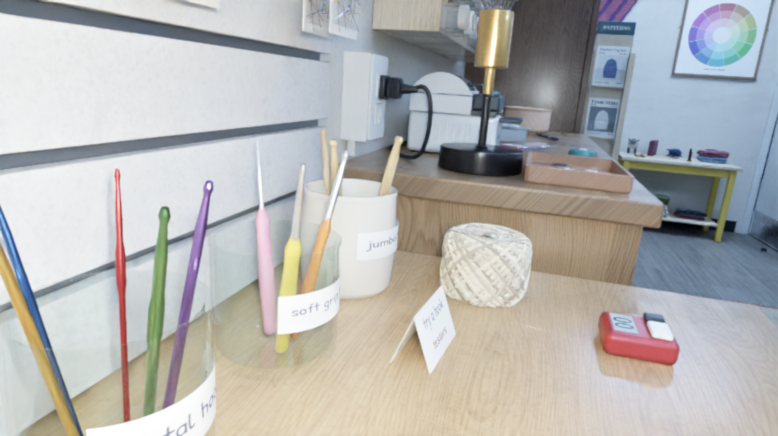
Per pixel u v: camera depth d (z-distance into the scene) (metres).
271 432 0.297
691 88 4.386
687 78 4.378
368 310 0.466
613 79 3.732
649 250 3.806
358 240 0.465
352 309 0.466
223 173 0.423
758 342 0.455
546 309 0.495
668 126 4.502
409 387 0.351
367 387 0.348
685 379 0.386
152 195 0.346
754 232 4.405
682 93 4.414
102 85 0.294
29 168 0.263
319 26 0.494
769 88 4.229
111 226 0.315
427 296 0.507
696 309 0.520
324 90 0.597
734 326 0.486
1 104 0.240
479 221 0.657
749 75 4.239
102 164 0.302
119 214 0.250
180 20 0.349
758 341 0.457
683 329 0.472
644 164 4.224
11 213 0.252
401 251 0.638
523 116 1.462
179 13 0.347
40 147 0.262
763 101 4.261
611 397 0.356
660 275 3.269
